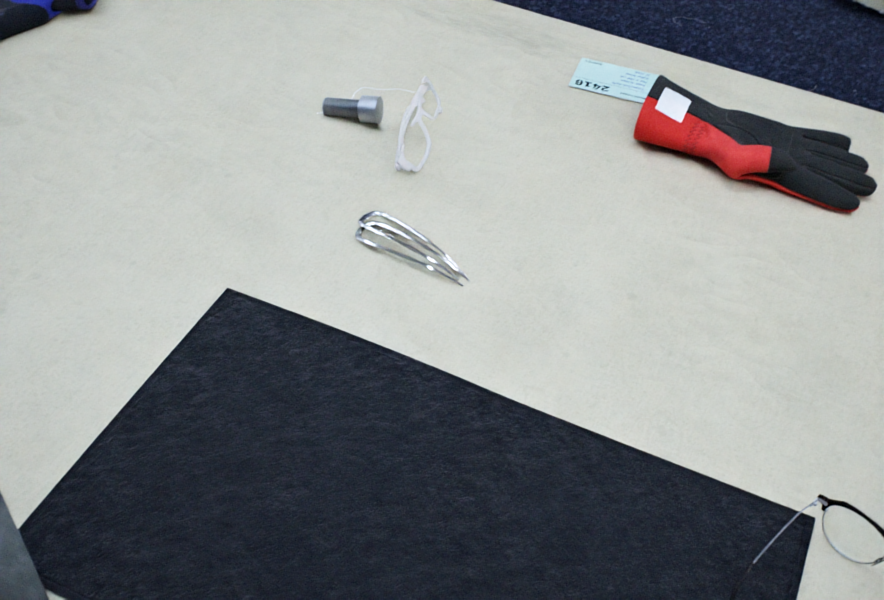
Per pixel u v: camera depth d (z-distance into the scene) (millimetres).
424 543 752
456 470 796
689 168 1061
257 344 880
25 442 810
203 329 891
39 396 842
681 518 771
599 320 913
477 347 889
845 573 746
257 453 803
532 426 827
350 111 1089
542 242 981
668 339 899
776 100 1146
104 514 763
